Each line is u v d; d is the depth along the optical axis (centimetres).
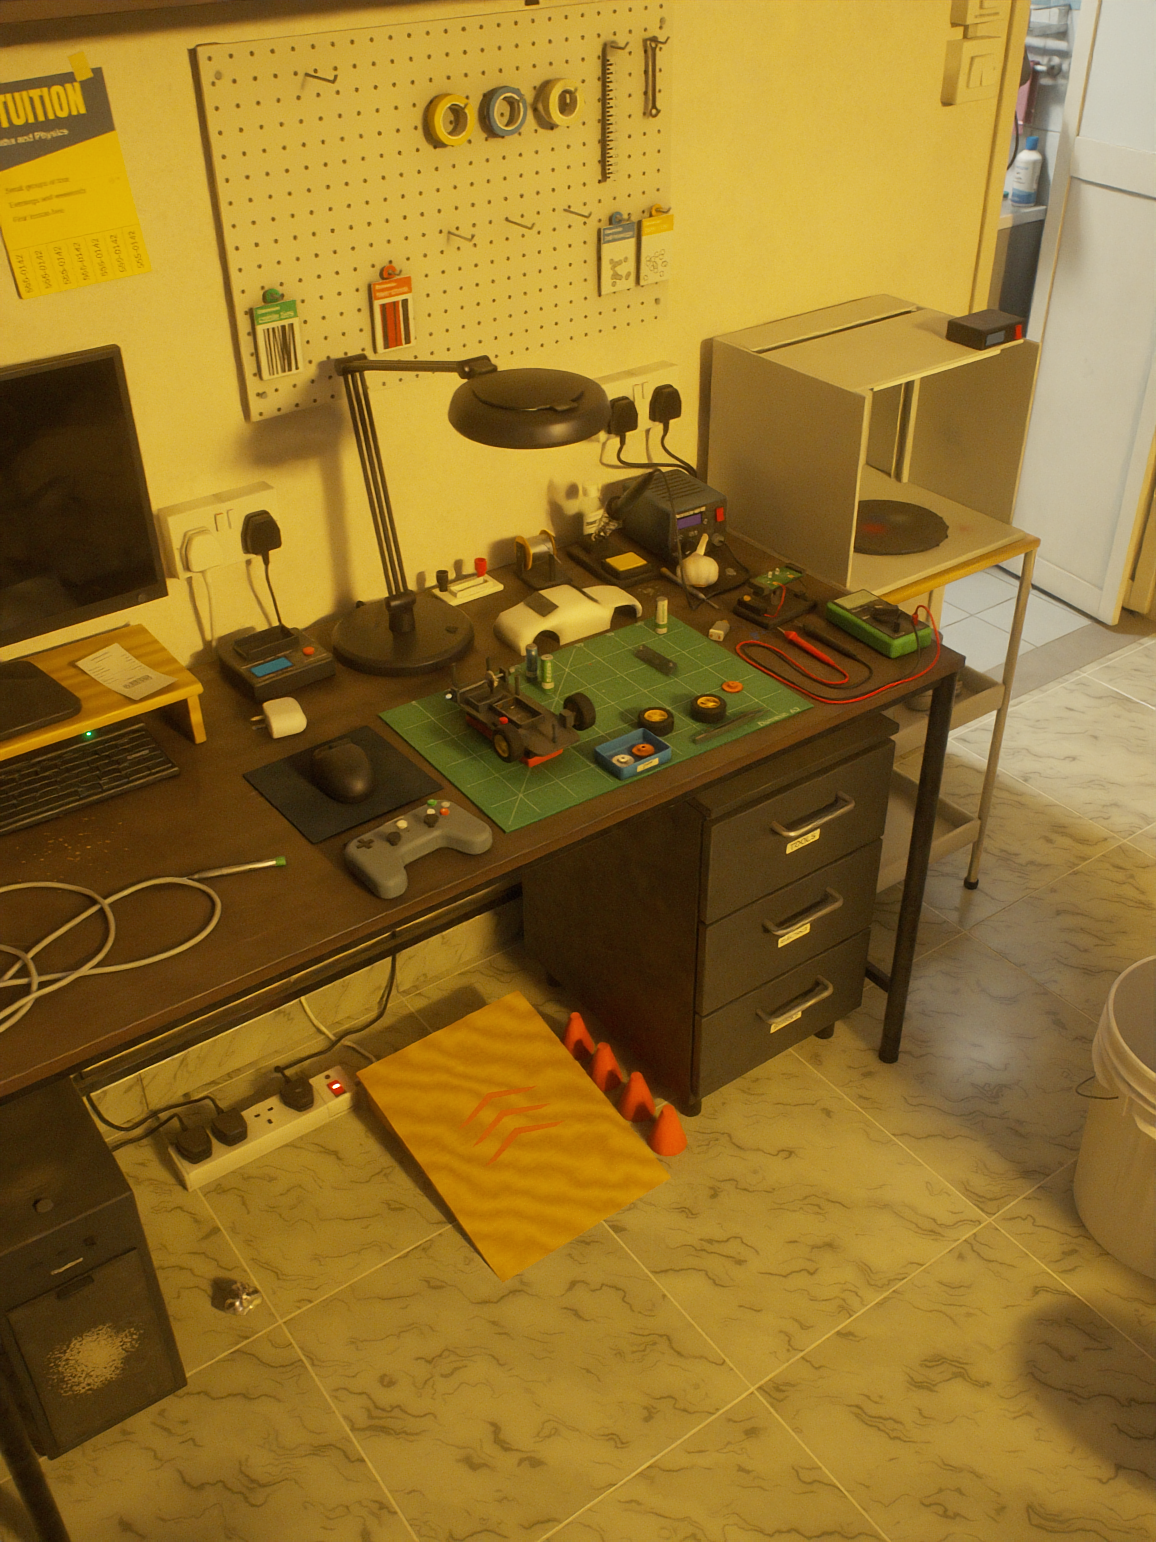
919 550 218.1
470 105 173.9
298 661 183.8
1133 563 343.9
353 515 197.0
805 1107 222.8
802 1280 197.2
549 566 205.1
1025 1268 198.2
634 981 217.0
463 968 250.1
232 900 149.9
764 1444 178.0
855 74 212.7
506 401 143.7
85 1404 174.2
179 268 167.6
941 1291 195.4
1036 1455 176.2
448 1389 184.8
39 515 157.5
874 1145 216.4
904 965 218.2
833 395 199.3
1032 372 213.8
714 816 184.3
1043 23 323.7
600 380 209.4
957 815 259.5
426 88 172.8
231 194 165.0
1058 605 354.7
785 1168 213.1
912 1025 236.9
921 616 284.6
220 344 174.8
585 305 200.8
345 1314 194.1
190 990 138.8
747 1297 195.2
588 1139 215.1
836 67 210.0
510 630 191.5
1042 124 335.0
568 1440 178.8
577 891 222.2
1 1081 129.5
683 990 205.5
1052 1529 168.8
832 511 207.6
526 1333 191.2
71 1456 178.2
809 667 186.9
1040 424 343.7
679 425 224.2
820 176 217.7
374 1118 222.4
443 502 204.8
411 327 185.0
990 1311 192.8
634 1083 218.8
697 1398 183.2
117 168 158.3
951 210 237.4
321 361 181.2
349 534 198.0
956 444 230.5
